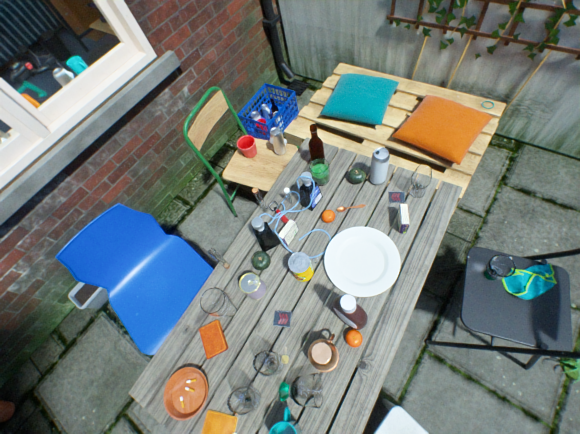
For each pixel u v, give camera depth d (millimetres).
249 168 1715
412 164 1739
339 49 2268
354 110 1884
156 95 1816
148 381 989
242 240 1189
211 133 2326
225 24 1994
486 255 1258
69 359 1817
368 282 1019
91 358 1797
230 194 2223
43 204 1563
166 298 1418
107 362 1769
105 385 1706
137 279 1488
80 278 1320
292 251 1129
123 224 1364
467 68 1836
